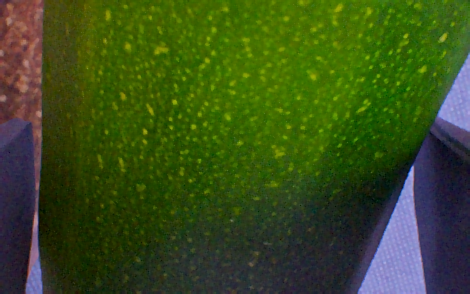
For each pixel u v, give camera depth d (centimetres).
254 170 10.4
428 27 9.8
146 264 11.5
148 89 10.2
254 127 10.1
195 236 11.0
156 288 11.6
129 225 11.3
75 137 11.2
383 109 10.3
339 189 10.9
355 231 11.7
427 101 10.7
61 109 11.5
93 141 11.0
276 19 9.3
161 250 11.2
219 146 10.2
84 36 10.4
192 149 10.3
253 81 9.7
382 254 30.5
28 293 29.2
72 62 10.8
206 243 11.1
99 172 11.2
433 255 12.5
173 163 10.5
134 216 11.2
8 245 12.2
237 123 10.0
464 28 10.2
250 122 10.0
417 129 11.0
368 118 10.3
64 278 12.5
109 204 11.3
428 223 12.8
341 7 9.2
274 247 11.1
